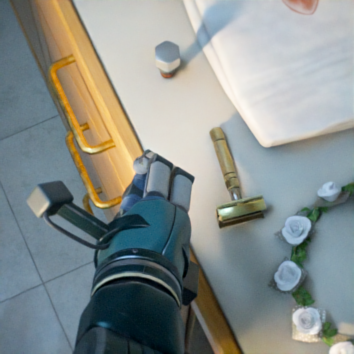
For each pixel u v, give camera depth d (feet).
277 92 2.728
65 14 2.908
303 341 2.591
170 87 2.836
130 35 2.891
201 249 2.673
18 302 5.607
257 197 2.639
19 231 5.753
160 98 2.823
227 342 2.583
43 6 3.642
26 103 6.035
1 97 6.046
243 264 2.661
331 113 2.710
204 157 2.764
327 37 2.791
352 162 2.769
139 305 1.786
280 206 2.719
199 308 2.622
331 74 2.749
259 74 2.745
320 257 2.672
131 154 2.759
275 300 2.628
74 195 5.837
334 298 2.633
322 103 2.718
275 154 2.772
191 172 2.748
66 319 5.580
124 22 2.906
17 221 5.774
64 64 3.274
